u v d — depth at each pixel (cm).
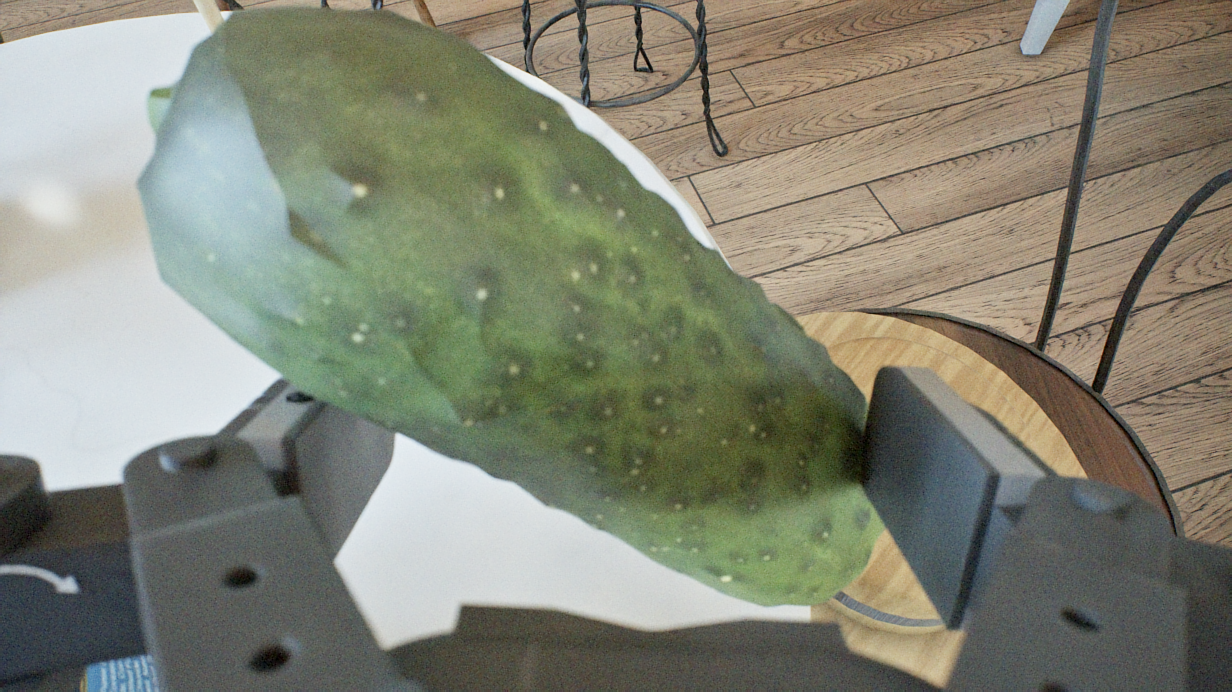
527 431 8.7
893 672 5.4
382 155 7.1
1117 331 55.1
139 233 33.5
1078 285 120.7
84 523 7.3
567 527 24.6
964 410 10.0
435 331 7.6
